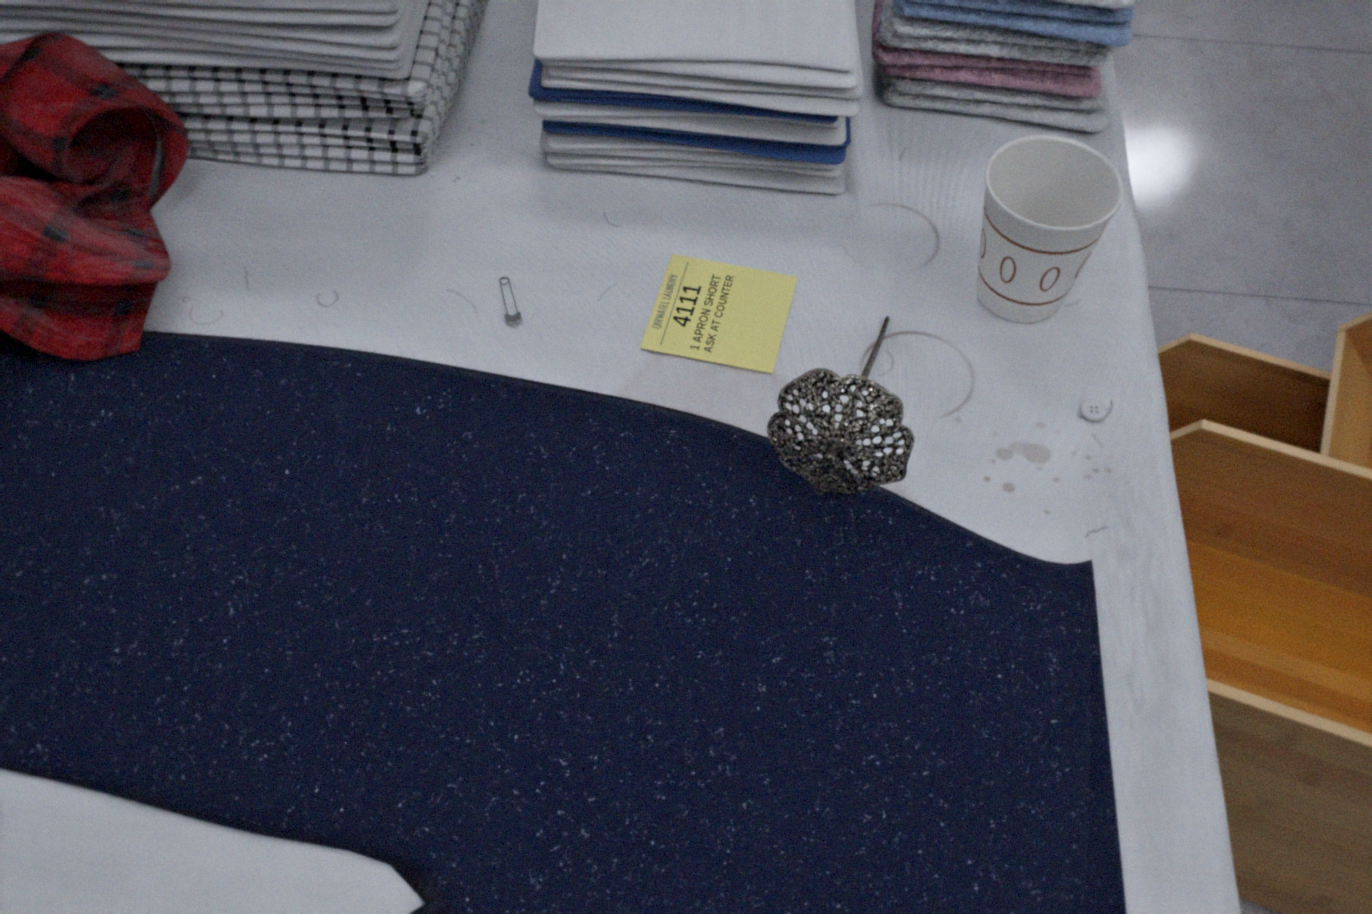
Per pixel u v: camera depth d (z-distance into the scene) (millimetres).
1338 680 1351
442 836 571
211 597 636
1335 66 2252
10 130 722
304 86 778
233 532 658
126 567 645
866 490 663
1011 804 580
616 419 705
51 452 684
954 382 729
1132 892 565
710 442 697
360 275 769
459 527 662
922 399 722
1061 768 590
